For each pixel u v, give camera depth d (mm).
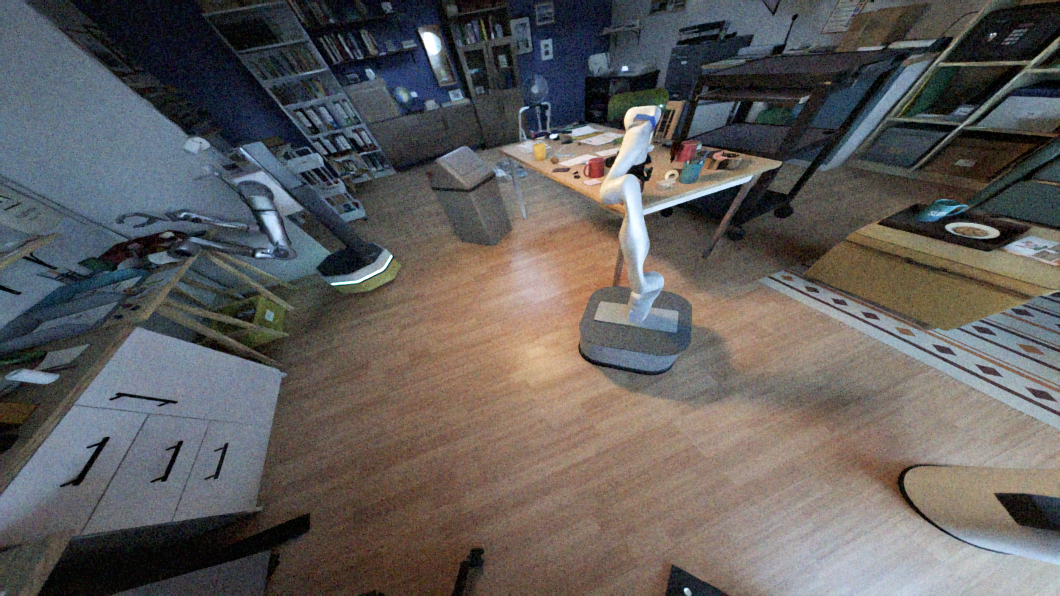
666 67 3679
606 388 1296
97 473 797
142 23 2686
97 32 2548
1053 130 1640
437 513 1039
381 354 1653
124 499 815
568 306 1714
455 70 3812
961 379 1104
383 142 3911
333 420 1383
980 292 1053
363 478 1166
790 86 1379
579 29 3943
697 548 872
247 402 1315
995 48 1644
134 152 1477
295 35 2943
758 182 1581
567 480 1055
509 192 3136
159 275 1375
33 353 953
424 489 1103
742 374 1250
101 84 1271
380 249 2113
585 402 1262
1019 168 1537
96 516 755
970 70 1903
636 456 1079
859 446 999
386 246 2631
